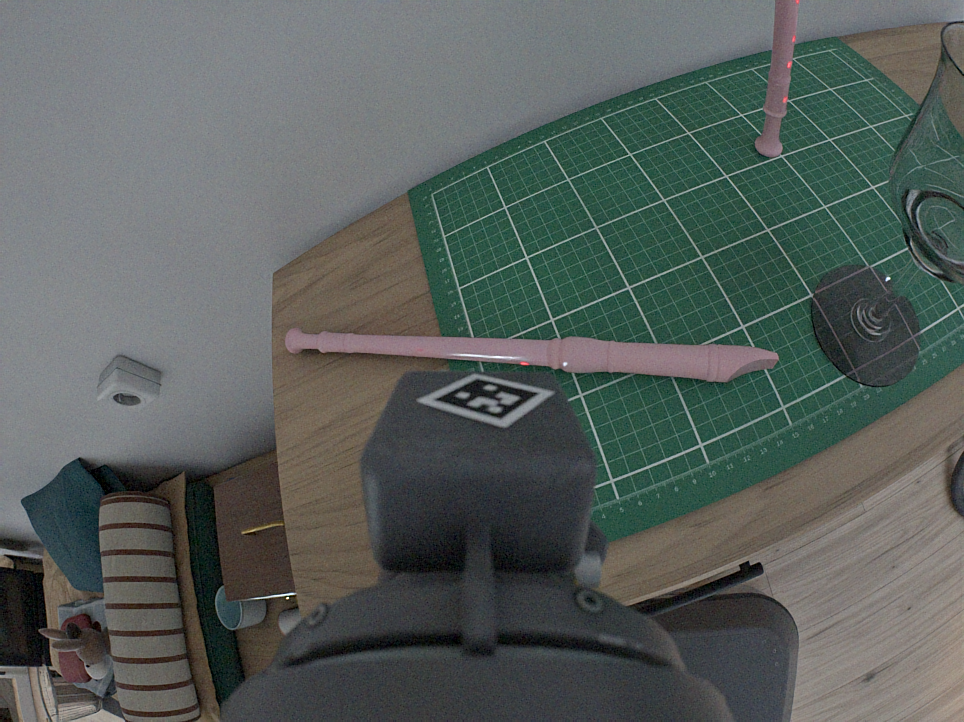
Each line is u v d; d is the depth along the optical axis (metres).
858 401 0.172
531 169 0.301
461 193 0.318
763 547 0.172
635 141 0.277
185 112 0.227
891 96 0.207
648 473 0.205
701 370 0.196
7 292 0.263
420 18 0.228
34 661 0.833
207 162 0.270
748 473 0.186
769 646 0.509
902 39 0.216
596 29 0.259
